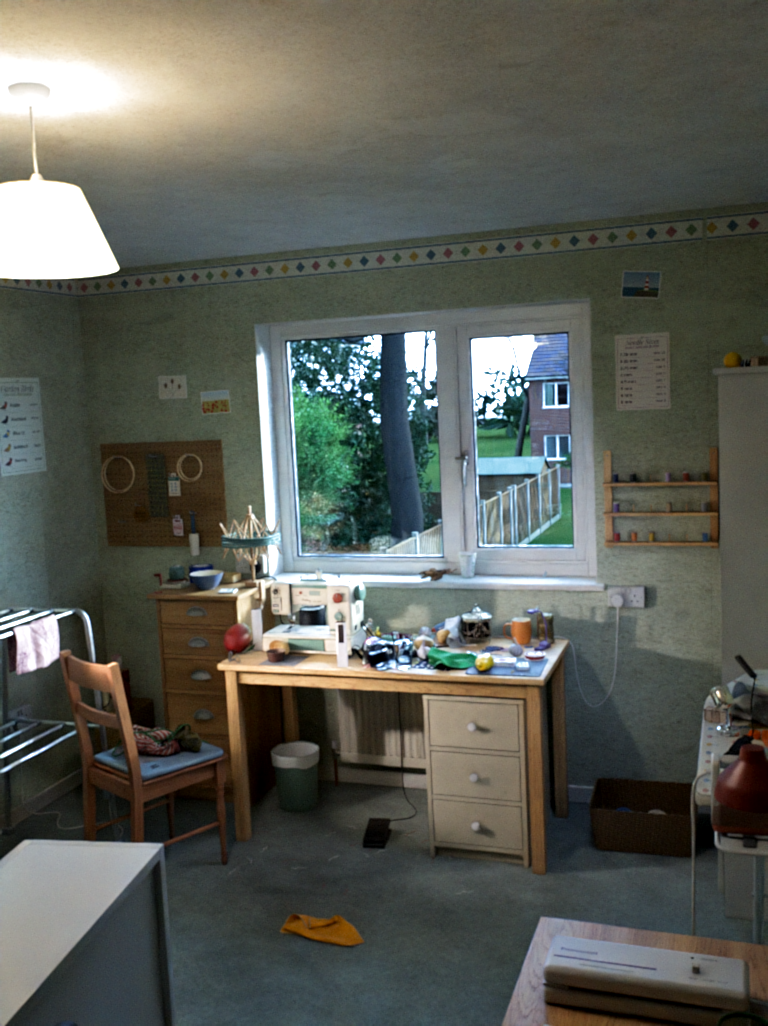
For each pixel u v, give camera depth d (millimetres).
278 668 3945
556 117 2489
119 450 4877
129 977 2194
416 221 3885
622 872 3706
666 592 4133
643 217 3990
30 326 4543
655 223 3977
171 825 4152
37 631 3812
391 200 3443
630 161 3022
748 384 3142
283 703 4558
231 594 4360
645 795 4109
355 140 2616
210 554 4805
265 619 4616
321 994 3039
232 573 4712
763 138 2817
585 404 4297
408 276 4328
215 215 3563
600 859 3815
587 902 3503
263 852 4011
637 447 4102
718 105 2454
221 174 2930
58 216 2012
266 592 4629
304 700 4734
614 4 1770
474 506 4527
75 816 4458
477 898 3566
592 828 3896
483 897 3571
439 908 3510
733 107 2479
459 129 2557
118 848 2336
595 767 4317
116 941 2137
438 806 3859
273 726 4686
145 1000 2272
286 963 3215
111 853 2312
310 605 4351
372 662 3852
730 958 1716
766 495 3163
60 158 2658
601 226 4046
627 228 4014
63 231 2008
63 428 4757
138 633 4990
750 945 1873
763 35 1970
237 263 4580
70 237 2012
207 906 3603
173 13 1714
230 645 4142
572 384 4321
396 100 2279
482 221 3959
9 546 4399
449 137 2632
